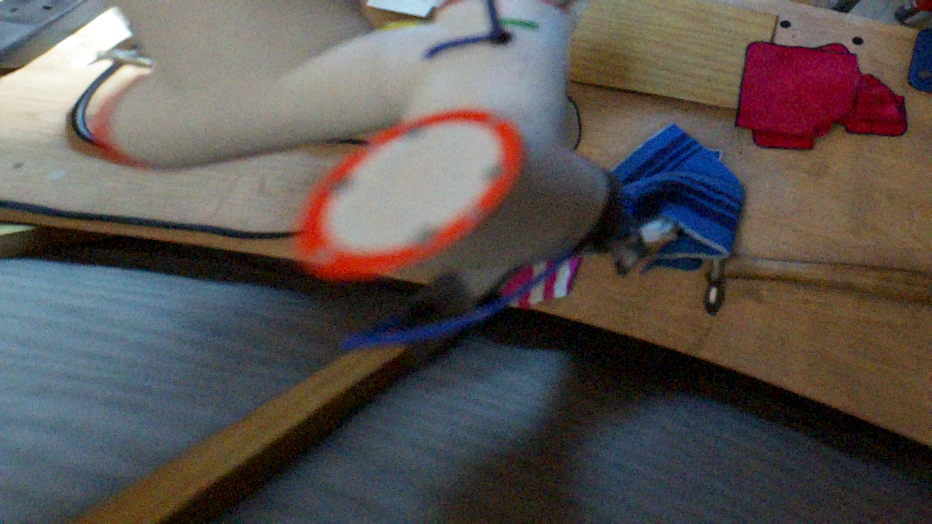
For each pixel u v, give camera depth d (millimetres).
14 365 442
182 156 268
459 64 268
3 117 641
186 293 555
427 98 256
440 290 322
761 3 737
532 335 574
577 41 685
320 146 627
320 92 267
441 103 251
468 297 316
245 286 580
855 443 553
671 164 609
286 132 271
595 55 676
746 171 623
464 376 489
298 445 382
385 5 687
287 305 554
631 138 636
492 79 263
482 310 295
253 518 346
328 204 214
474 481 390
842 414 595
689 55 680
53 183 611
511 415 454
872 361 549
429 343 310
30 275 562
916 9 961
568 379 515
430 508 367
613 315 556
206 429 399
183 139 263
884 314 566
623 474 425
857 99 653
